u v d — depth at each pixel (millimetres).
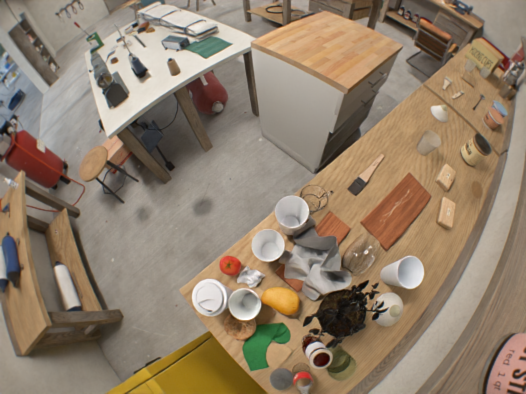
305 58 972
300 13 2559
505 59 1501
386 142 805
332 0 1650
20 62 1760
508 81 960
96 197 1717
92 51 1507
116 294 1389
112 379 1034
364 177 735
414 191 707
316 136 1345
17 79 3835
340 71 932
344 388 487
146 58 1303
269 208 1659
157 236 1580
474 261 537
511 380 89
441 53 1942
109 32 3412
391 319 536
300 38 1058
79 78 2653
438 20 2126
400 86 2212
